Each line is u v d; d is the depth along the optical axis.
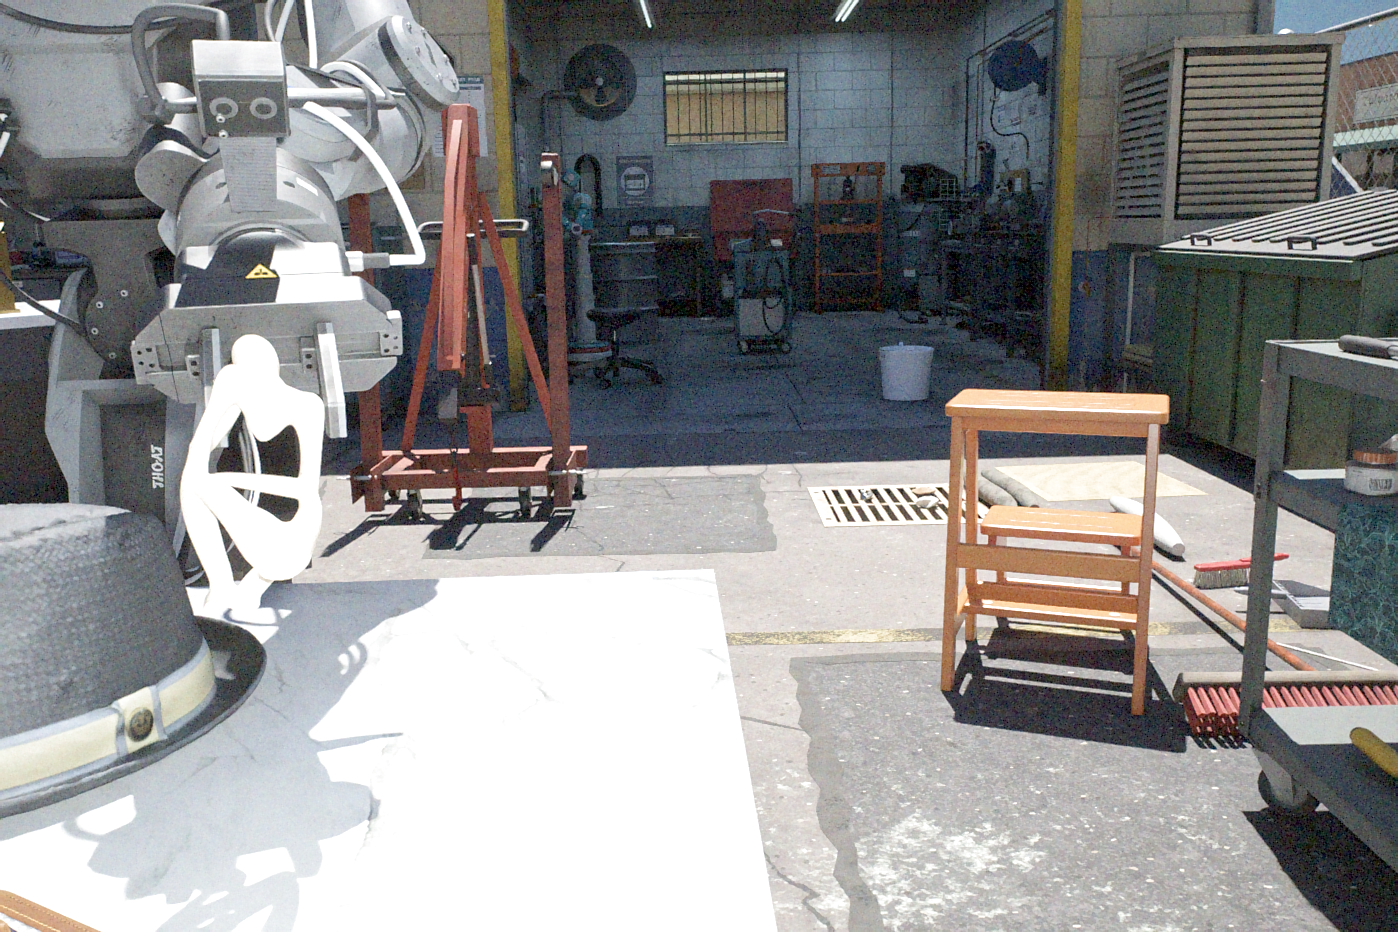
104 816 0.553
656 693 0.680
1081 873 1.808
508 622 0.810
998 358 8.405
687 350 9.502
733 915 0.460
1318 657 2.649
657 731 0.629
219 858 0.512
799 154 13.004
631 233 12.989
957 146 12.748
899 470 4.746
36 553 0.587
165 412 1.171
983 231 9.315
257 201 0.592
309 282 0.570
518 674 0.715
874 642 2.821
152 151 0.622
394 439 5.771
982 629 2.890
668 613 0.820
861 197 13.118
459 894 0.480
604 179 13.082
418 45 0.906
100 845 0.526
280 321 0.559
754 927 0.452
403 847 0.517
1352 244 3.765
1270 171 5.416
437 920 0.462
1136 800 2.028
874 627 2.925
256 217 0.603
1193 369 4.811
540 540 3.826
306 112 0.679
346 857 0.510
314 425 0.519
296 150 0.677
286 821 0.543
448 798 0.561
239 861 0.509
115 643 0.612
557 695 0.681
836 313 12.893
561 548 3.724
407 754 0.610
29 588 0.581
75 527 0.610
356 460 5.262
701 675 0.706
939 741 2.278
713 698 0.671
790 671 2.651
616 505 4.279
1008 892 1.763
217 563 0.472
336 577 3.475
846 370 7.961
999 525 2.744
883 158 13.031
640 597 0.857
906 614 3.015
